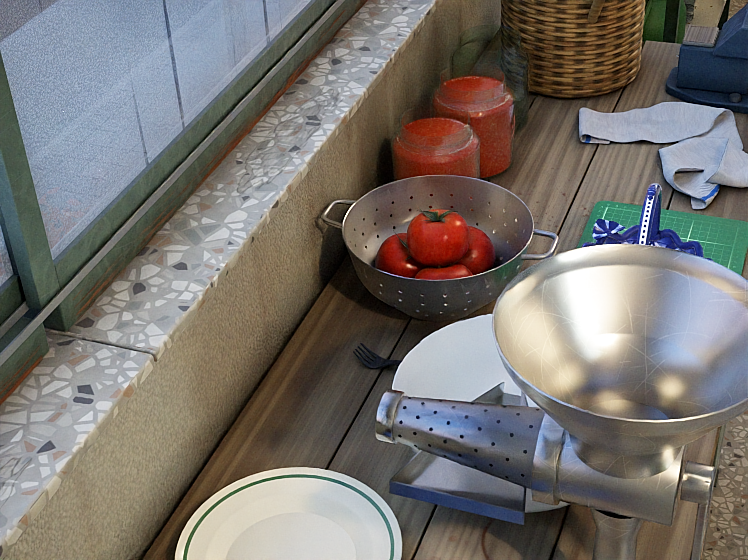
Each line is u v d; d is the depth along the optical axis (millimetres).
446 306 1238
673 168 1489
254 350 1234
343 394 1214
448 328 1145
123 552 1045
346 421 1182
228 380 1187
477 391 1166
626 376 867
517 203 1323
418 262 1286
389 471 1125
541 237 1419
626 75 1689
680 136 1579
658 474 826
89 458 965
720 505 2145
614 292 869
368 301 1336
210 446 1174
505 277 1246
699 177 1492
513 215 1332
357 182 1435
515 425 866
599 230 1300
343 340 1283
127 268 1057
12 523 822
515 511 869
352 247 1315
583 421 735
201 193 1150
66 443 883
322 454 1147
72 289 983
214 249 1074
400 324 1300
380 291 1254
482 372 1171
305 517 1078
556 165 1547
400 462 1134
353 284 1363
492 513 879
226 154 1200
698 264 849
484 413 880
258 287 1217
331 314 1320
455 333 1150
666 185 1497
